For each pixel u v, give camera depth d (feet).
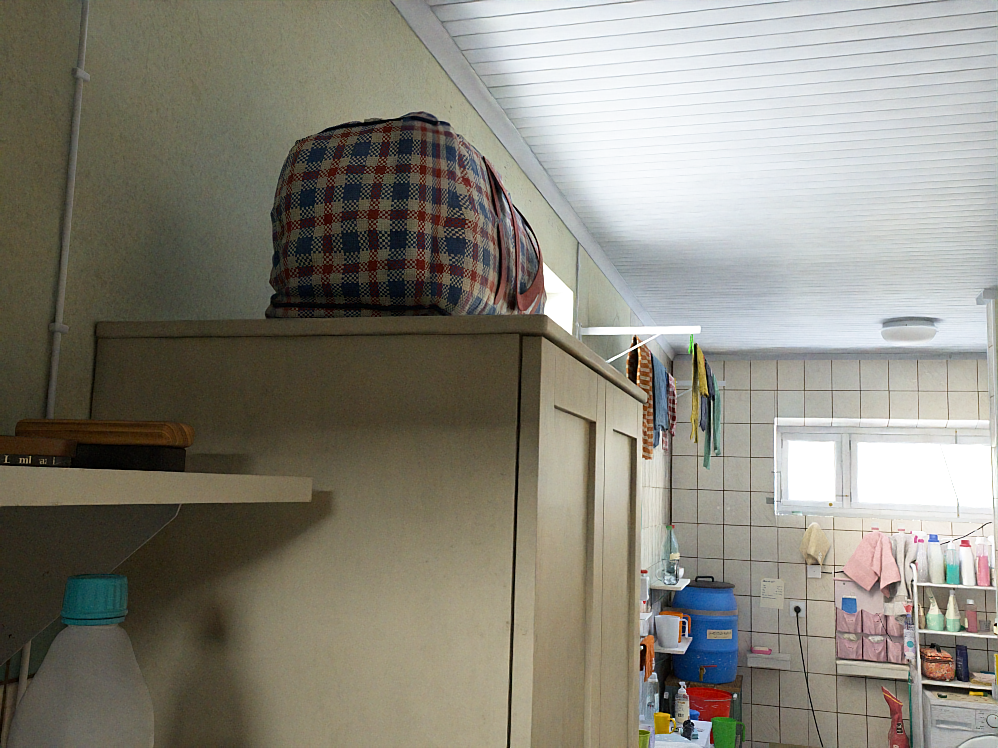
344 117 4.957
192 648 2.907
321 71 4.709
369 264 3.180
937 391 18.666
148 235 3.414
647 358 11.641
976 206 9.425
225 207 3.886
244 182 4.024
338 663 2.775
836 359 19.221
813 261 11.775
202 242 3.731
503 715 2.627
